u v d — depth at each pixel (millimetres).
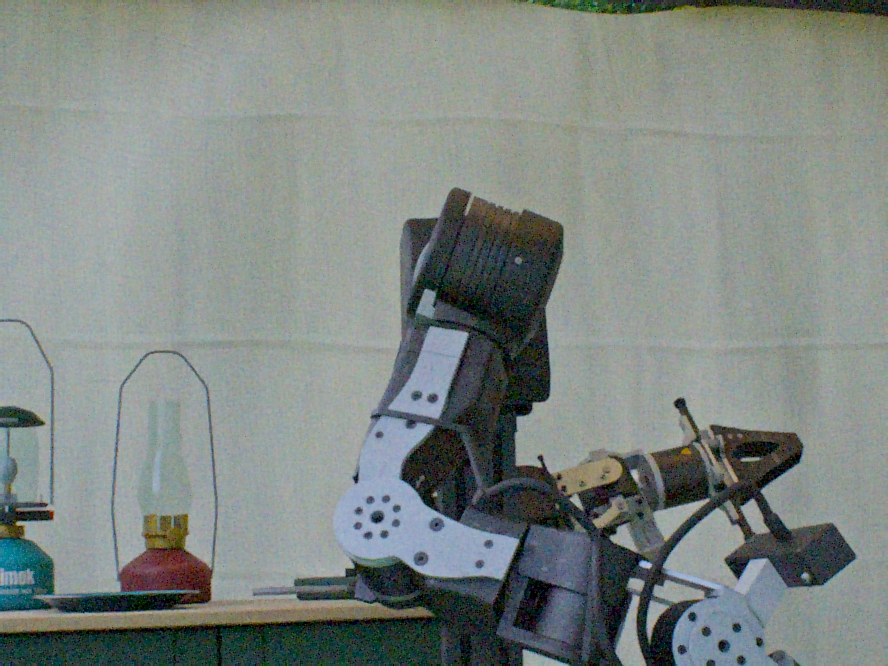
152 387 2183
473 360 1057
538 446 2284
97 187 2177
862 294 2435
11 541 1824
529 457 2278
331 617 1657
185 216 2230
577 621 947
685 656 915
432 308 1082
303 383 2195
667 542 950
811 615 2365
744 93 2456
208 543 2162
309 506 2166
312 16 2298
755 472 1477
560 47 2421
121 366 2176
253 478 2175
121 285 2192
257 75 2265
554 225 1107
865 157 2462
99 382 2163
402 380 1060
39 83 2144
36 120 2133
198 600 1888
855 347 2422
